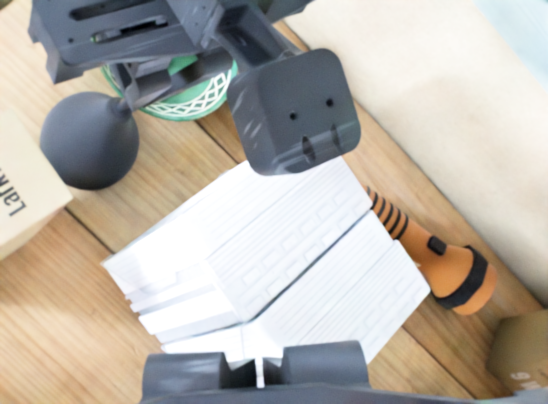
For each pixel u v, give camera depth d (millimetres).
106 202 522
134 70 350
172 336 452
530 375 661
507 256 750
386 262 443
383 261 443
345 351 177
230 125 603
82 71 321
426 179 719
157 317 447
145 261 421
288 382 179
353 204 443
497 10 532
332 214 430
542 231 698
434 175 721
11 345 454
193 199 511
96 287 499
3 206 364
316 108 299
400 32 619
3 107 497
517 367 661
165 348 515
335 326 408
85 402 471
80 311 487
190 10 318
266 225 401
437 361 661
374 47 645
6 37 512
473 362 684
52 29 301
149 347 508
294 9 361
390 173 692
